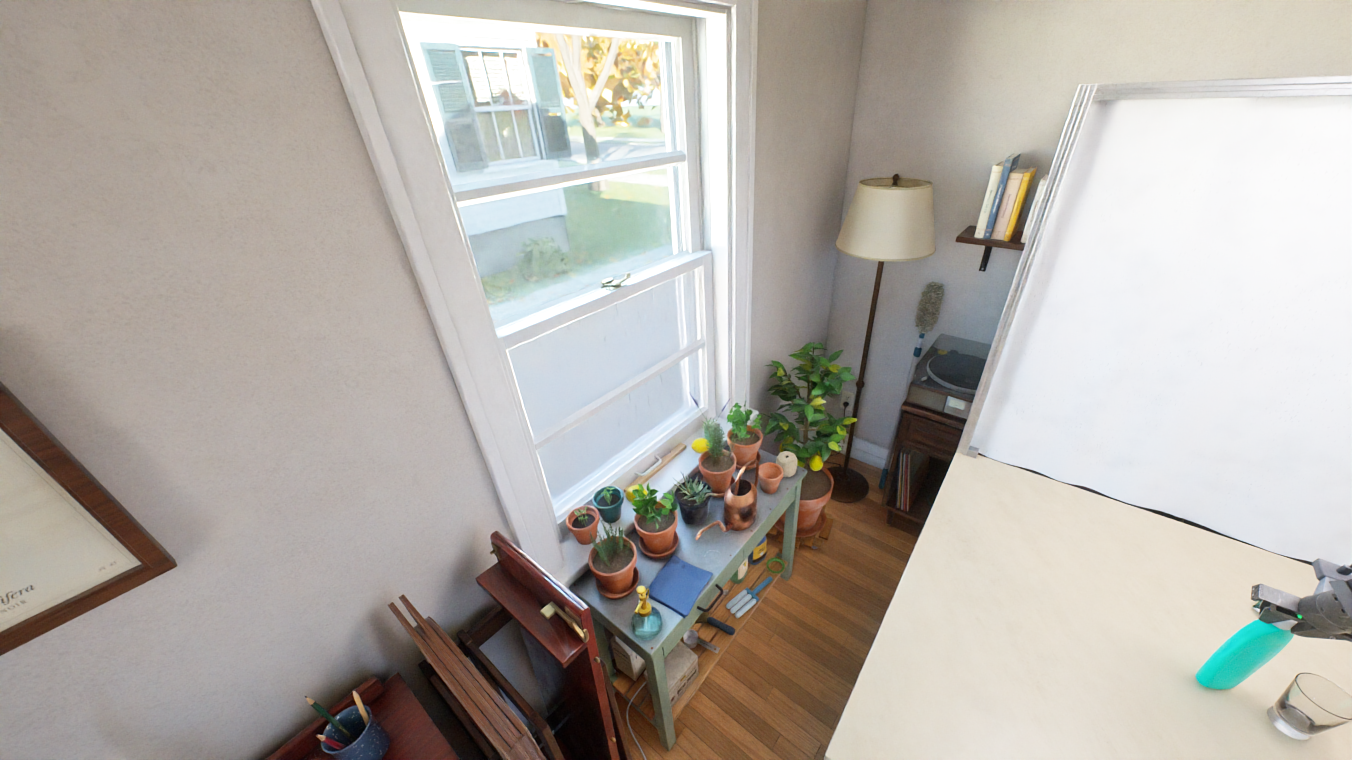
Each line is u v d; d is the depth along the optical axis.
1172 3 1.303
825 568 2.071
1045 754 0.846
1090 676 0.954
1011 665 0.977
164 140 0.543
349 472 0.812
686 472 1.633
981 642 1.019
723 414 1.876
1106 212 1.089
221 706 0.767
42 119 0.477
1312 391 1.027
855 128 1.935
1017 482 1.424
